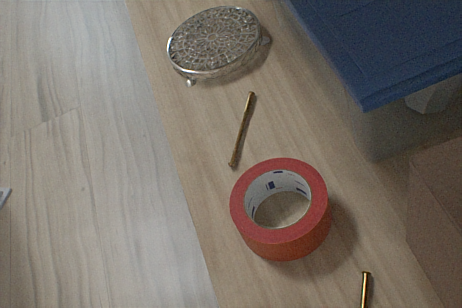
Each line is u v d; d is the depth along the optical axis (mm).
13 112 1223
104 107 1133
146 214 909
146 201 928
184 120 718
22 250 941
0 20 1540
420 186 393
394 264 502
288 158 563
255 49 748
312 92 679
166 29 872
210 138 681
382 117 619
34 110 1203
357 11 532
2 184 1072
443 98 569
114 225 915
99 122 1106
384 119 616
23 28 1467
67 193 999
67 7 1469
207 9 830
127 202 940
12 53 1397
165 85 779
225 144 667
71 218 955
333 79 683
